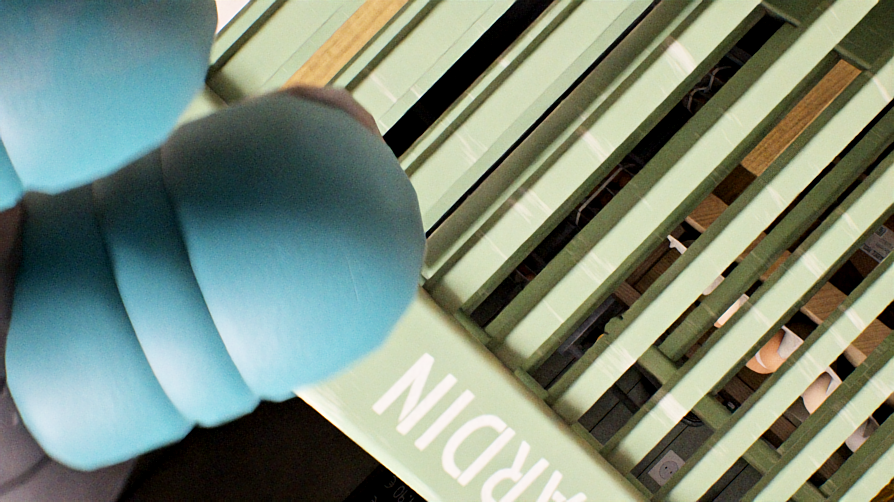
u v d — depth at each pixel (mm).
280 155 97
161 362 96
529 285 745
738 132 413
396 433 399
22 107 82
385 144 102
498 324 742
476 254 394
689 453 5223
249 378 98
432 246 767
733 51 5268
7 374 96
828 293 2187
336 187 96
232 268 95
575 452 425
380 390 392
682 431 5273
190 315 95
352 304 97
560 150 395
